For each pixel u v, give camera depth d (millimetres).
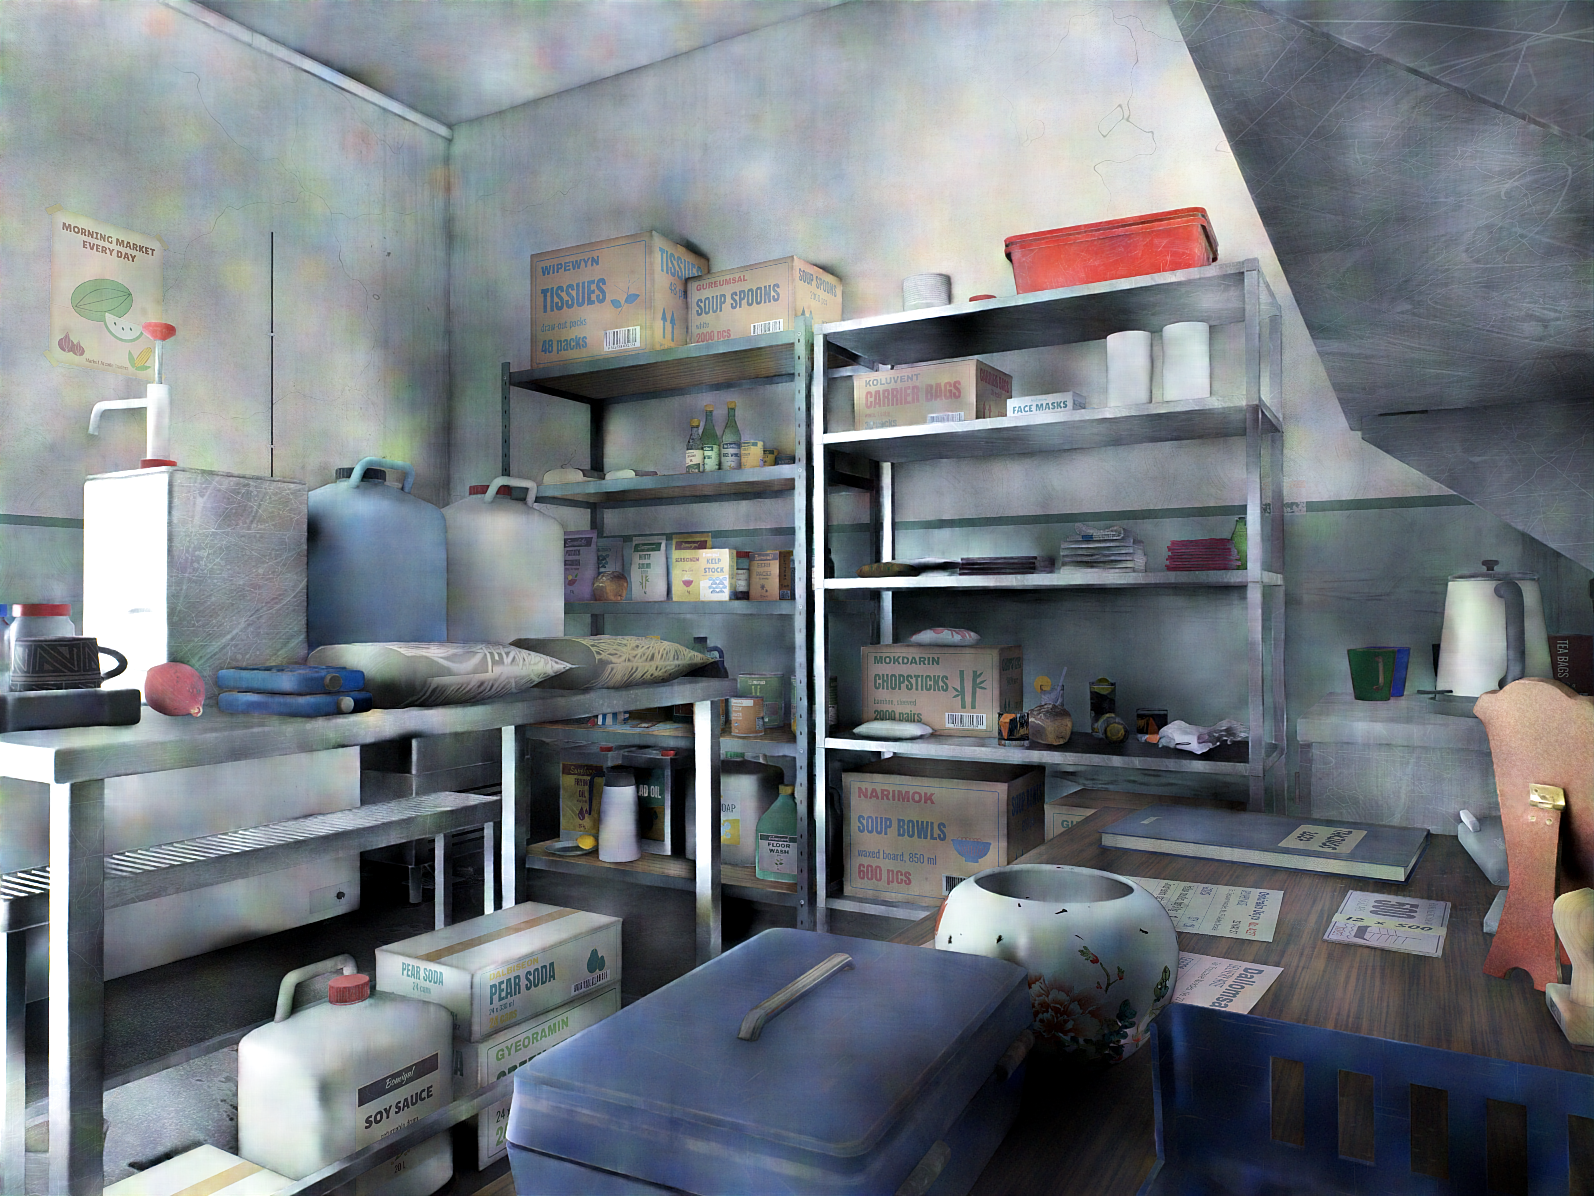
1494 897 867
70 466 3366
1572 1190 431
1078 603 3332
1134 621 3249
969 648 3203
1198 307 2952
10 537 3221
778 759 3853
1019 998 478
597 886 3974
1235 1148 441
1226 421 2860
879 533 3660
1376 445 1055
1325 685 2994
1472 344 776
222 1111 2192
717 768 2234
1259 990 656
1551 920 657
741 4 3758
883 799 3161
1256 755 2612
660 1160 353
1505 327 730
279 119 3995
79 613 3384
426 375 4571
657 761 3774
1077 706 3331
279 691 1455
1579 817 663
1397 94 398
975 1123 420
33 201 3284
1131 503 3257
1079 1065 517
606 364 3614
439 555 2060
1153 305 2933
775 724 3674
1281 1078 535
